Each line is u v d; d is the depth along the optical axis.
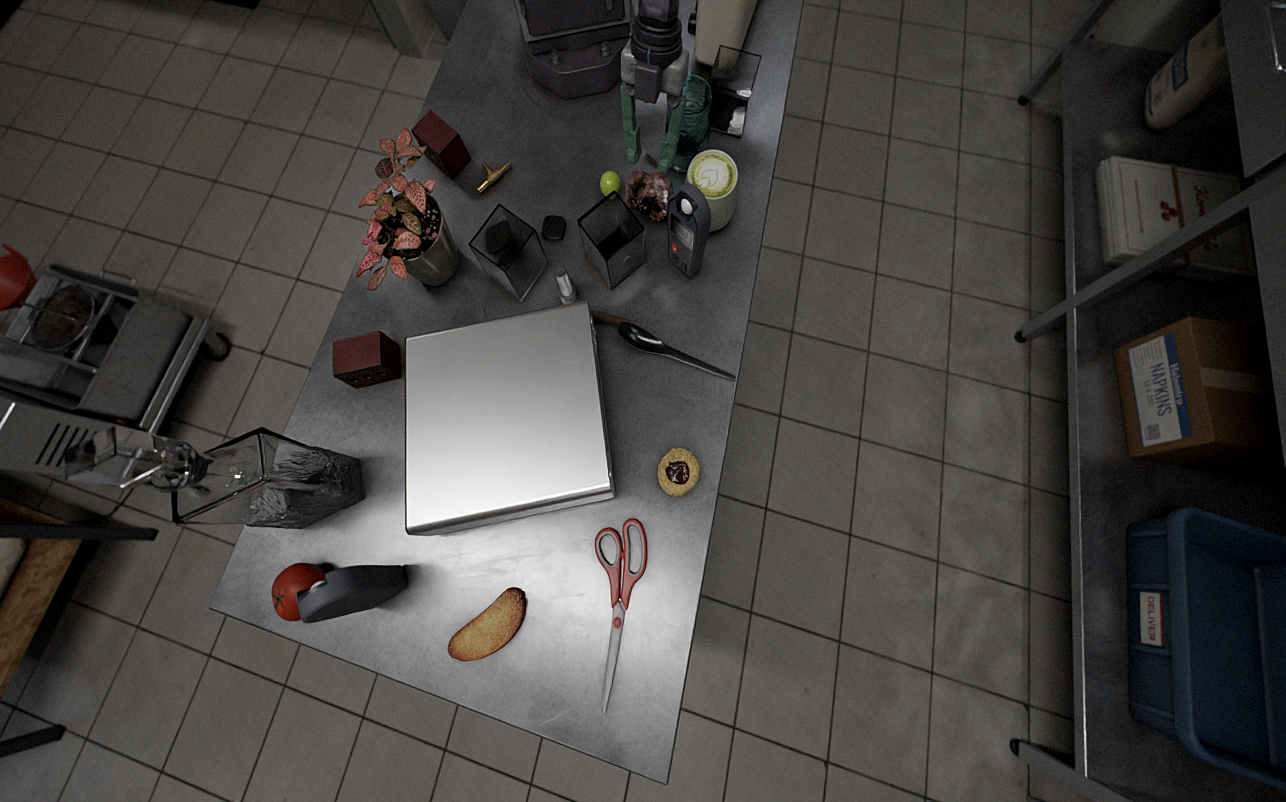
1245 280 1.372
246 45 2.117
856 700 1.333
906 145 1.833
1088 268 1.401
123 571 1.510
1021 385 1.559
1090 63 1.606
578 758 1.321
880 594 1.404
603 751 0.543
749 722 1.329
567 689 0.561
